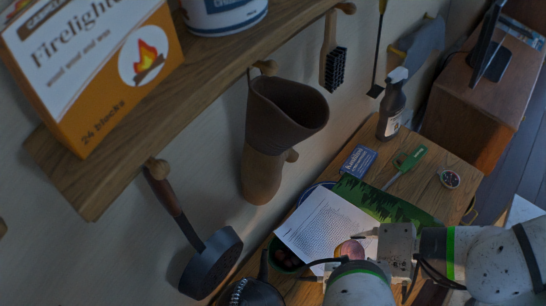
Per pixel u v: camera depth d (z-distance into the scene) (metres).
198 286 0.689
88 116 0.259
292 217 0.986
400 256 0.728
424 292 1.585
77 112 0.246
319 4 0.364
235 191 0.767
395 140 1.131
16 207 0.330
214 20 0.317
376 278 0.525
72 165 0.278
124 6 0.224
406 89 1.402
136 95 0.296
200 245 0.669
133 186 0.502
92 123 0.267
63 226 0.416
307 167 1.016
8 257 0.347
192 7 0.303
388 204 0.994
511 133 1.367
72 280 0.477
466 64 1.497
